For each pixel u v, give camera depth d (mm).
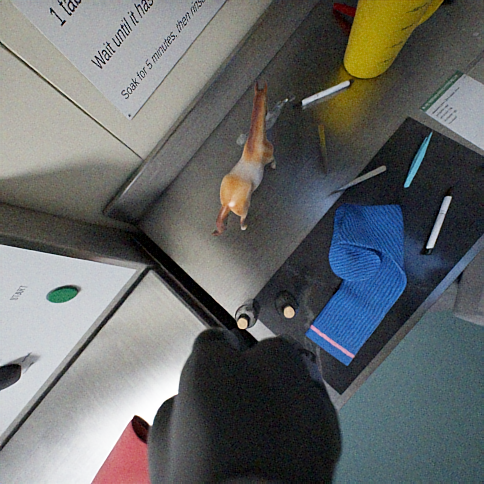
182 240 398
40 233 229
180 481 62
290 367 89
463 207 314
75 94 219
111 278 316
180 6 238
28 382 325
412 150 337
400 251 307
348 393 317
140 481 305
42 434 361
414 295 313
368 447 1051
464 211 314
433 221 320
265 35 353
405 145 340
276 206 371
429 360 1046
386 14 273
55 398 364
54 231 250
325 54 388
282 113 390
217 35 300
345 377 317
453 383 1017
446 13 355
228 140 404
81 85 218
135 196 364
